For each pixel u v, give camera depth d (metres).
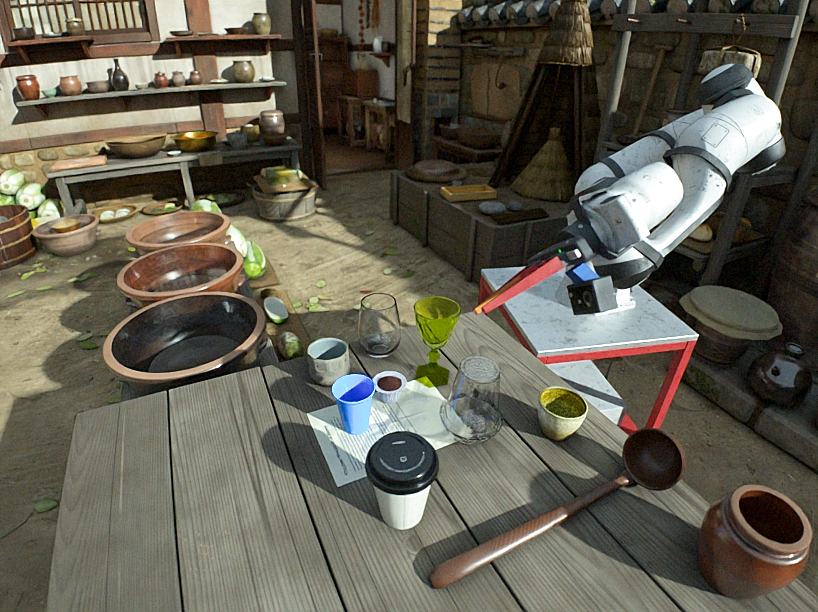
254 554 0.540
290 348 1.764
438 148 4.119
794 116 1.872
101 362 1.796
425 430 0.736
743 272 2.262
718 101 0.746
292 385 0.826
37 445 1.387
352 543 0.559
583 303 0.612
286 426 0.735
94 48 3.072
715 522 0.485
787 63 1.359
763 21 1.354
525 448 0.707
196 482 0.630
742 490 0.493
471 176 3.136
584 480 0.652
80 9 2.951
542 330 1.099
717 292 1.704
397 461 0.534
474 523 0.589
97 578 0.494
